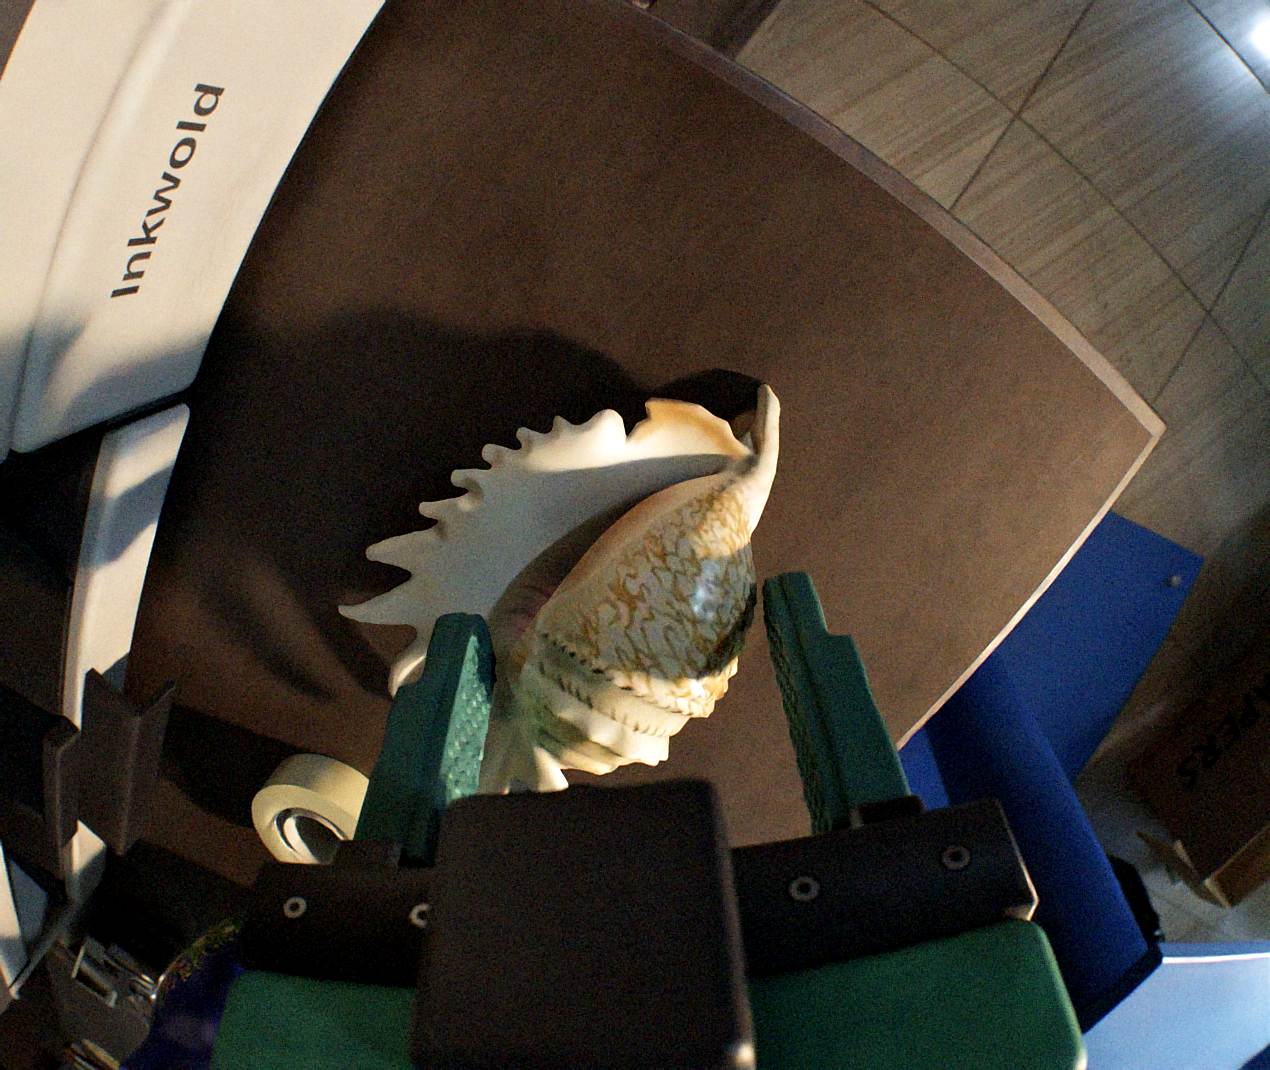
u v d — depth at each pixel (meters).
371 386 0.193
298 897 0.090
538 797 0.079
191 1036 0.188
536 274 0.178
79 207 0.100
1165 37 0.668
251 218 0.160
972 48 0.735
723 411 0.185
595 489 0.178
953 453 0.182
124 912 0.322
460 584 0.185
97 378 0.135
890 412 0.181
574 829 0.074
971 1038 0.061
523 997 0.057
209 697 0.240
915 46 0.747
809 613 0.155
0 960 0.176
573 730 0.161
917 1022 0.065
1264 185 0.713
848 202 0.164
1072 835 0.610
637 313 0.179
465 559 0.182
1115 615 0.958
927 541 0.191
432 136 0.168
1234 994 0.220
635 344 0.182
